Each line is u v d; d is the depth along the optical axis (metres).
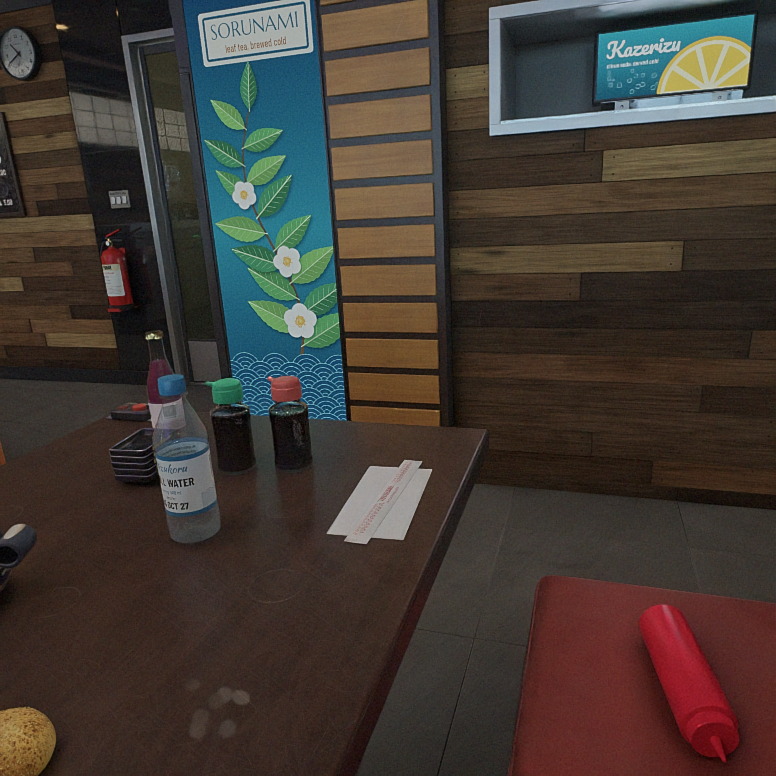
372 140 2.185
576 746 0.795
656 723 0.822
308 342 2.760
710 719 0.749
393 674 0.593
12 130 4.034
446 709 1.444
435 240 2.223
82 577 0.725
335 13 2.087
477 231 2.256
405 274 2.284
